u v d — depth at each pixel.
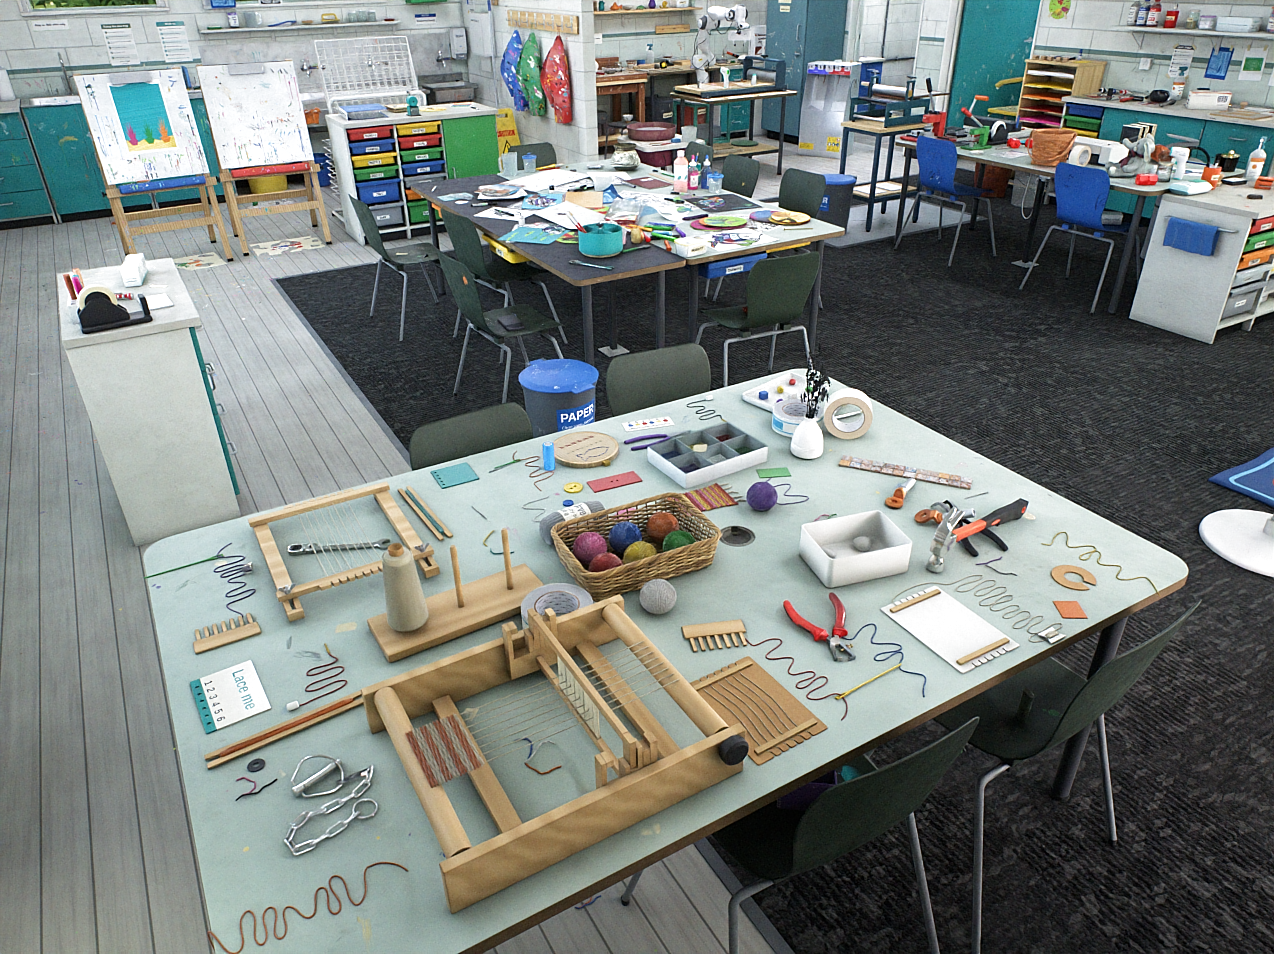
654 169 5.289
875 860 1.979
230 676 1.531
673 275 5.644
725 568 1.783
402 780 1.334
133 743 2.313
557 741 1.395
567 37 6.787
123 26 7.167
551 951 1.810
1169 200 4.512
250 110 5.974
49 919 1.888
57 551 3.081
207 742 1.405
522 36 7.439
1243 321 4.677
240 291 5.506
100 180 7.030
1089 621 1.624
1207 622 2.659
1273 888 1.905
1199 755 2.222
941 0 8.002
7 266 6.052
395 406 4.044
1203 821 2.054
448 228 4.354
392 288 5.509
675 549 1.704
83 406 4.097
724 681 1.501
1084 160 4.993
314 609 1.691
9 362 4.571
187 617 1.676
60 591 2.882
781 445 2.227
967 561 1.790
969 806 2.100
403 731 1.301
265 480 3.482
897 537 1.778
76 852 2.030
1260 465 3.439
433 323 4.964
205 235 6.666
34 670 2.560
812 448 2.143
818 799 1.233
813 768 1.341
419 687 1.419
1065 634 1.594
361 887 1.180
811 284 3.681
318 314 5.122
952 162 5.442
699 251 3.785
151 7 7.272
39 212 6.922
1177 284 4.590
